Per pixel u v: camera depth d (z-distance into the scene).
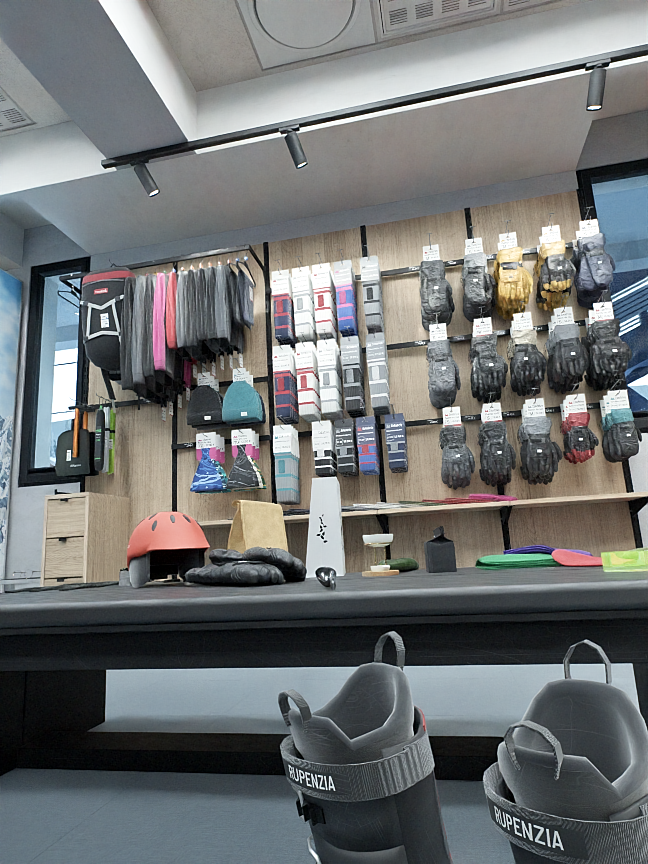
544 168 3.211
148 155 2.893
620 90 3.062
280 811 1.152
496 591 0.934
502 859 0.935
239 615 1.018
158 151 2.880
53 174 3.127
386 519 3.014
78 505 2.999
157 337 2.997
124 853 1.020
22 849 1.054
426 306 2.982
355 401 2.956
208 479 3.040
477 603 0.935
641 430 2.898
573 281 3.066
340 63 2.862
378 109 2.671
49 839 1.087
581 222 2.880
